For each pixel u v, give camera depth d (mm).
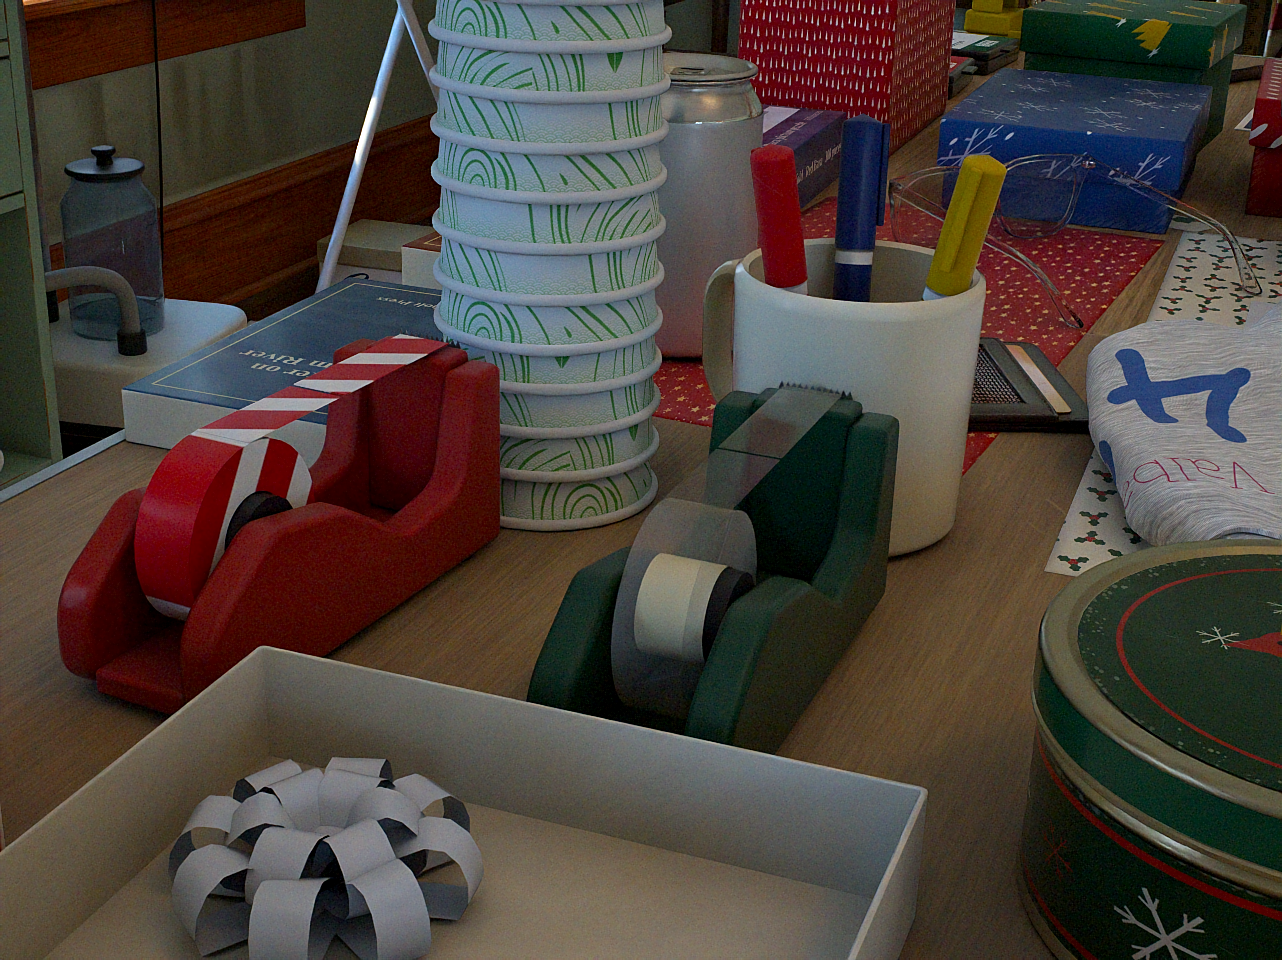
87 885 409
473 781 456
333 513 518
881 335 571
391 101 3826
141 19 2995
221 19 3197
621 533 624
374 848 401
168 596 501
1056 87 1151
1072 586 441
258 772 432
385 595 550
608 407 615
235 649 486
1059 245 1000
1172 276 947
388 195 3844
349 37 3631
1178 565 457
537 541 616
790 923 416
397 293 805
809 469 553
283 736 474
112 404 2522
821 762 488
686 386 766
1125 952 388
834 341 573
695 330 784
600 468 620
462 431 578
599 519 626
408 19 3147
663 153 756
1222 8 1260
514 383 604
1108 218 1036
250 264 3411
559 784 447
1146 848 377
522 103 571
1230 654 412
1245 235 1033
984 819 464
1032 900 423
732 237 775
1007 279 933
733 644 451
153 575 499
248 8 3266
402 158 3872
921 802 406
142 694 496
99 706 505
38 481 651
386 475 604
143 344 2545
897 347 573
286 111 3469
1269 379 677
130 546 505
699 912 419
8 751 482
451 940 407
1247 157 1231
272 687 469
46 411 2319
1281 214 1072
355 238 3347
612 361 610
